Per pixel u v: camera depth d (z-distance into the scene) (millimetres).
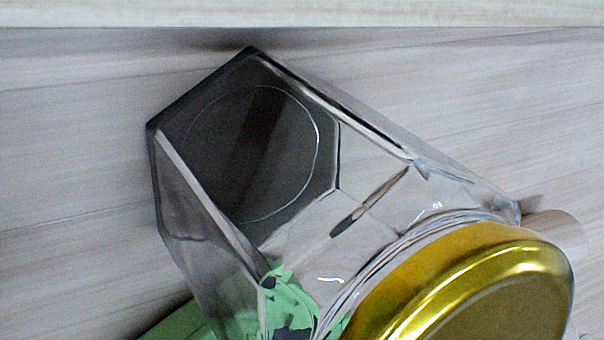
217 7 141
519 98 252
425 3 175
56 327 183
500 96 244
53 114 151
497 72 236
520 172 279
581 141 295
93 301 186
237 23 146
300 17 155
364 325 94
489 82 236
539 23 206
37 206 161
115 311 192
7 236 160
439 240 99
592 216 342
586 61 265
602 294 407
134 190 174
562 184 306
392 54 202
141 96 162
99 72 153
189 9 138
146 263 189
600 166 318
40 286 173
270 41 175
